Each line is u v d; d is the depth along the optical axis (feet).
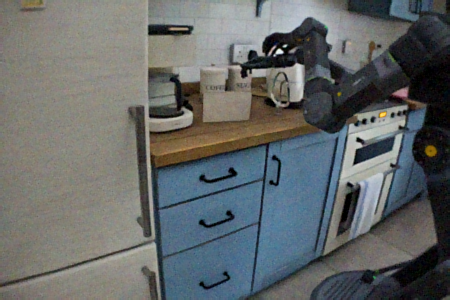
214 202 3.651
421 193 8.275
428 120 2.744
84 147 2.333
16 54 1.830
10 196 2.087
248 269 4.472
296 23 6.038
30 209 2.210
